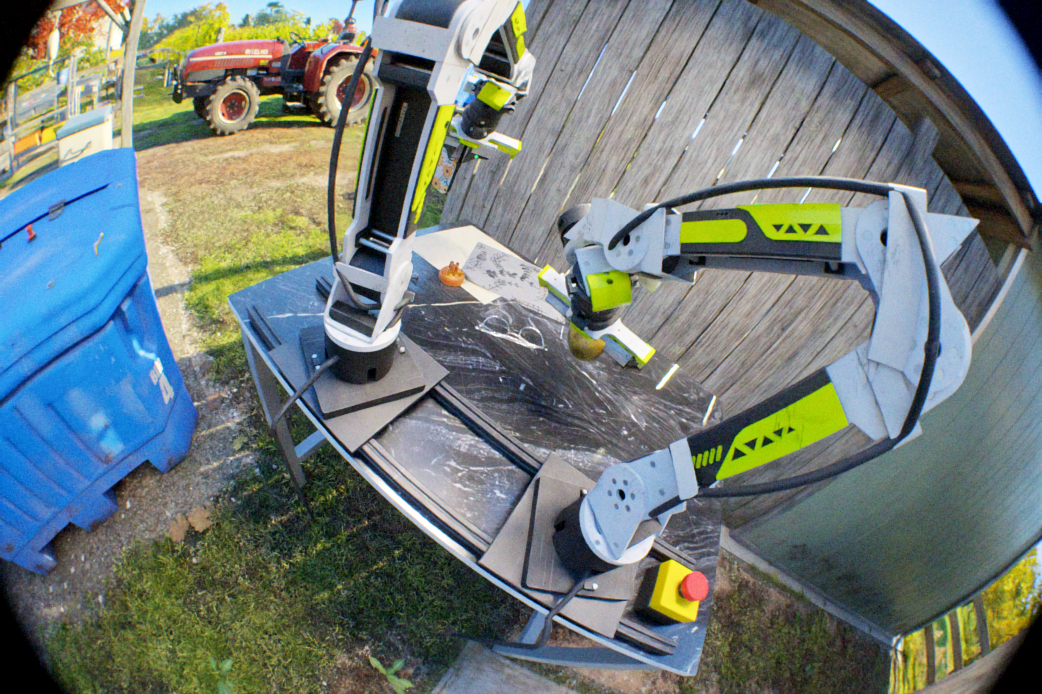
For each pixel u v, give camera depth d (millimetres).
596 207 300
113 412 368
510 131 1180
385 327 362
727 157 864
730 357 1149
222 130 2362
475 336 586
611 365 699
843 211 121
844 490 1012
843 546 1083
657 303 1216
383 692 531
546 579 290
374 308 336
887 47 292
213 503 674
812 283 875
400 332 480
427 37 160
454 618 799
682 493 206
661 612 302
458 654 698
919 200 72
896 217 87
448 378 492
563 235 362
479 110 430
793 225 148
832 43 550
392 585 802
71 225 224
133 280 382
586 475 464
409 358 433
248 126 2853
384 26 150
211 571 518
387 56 177
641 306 1253
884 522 897
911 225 80
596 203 300
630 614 318
